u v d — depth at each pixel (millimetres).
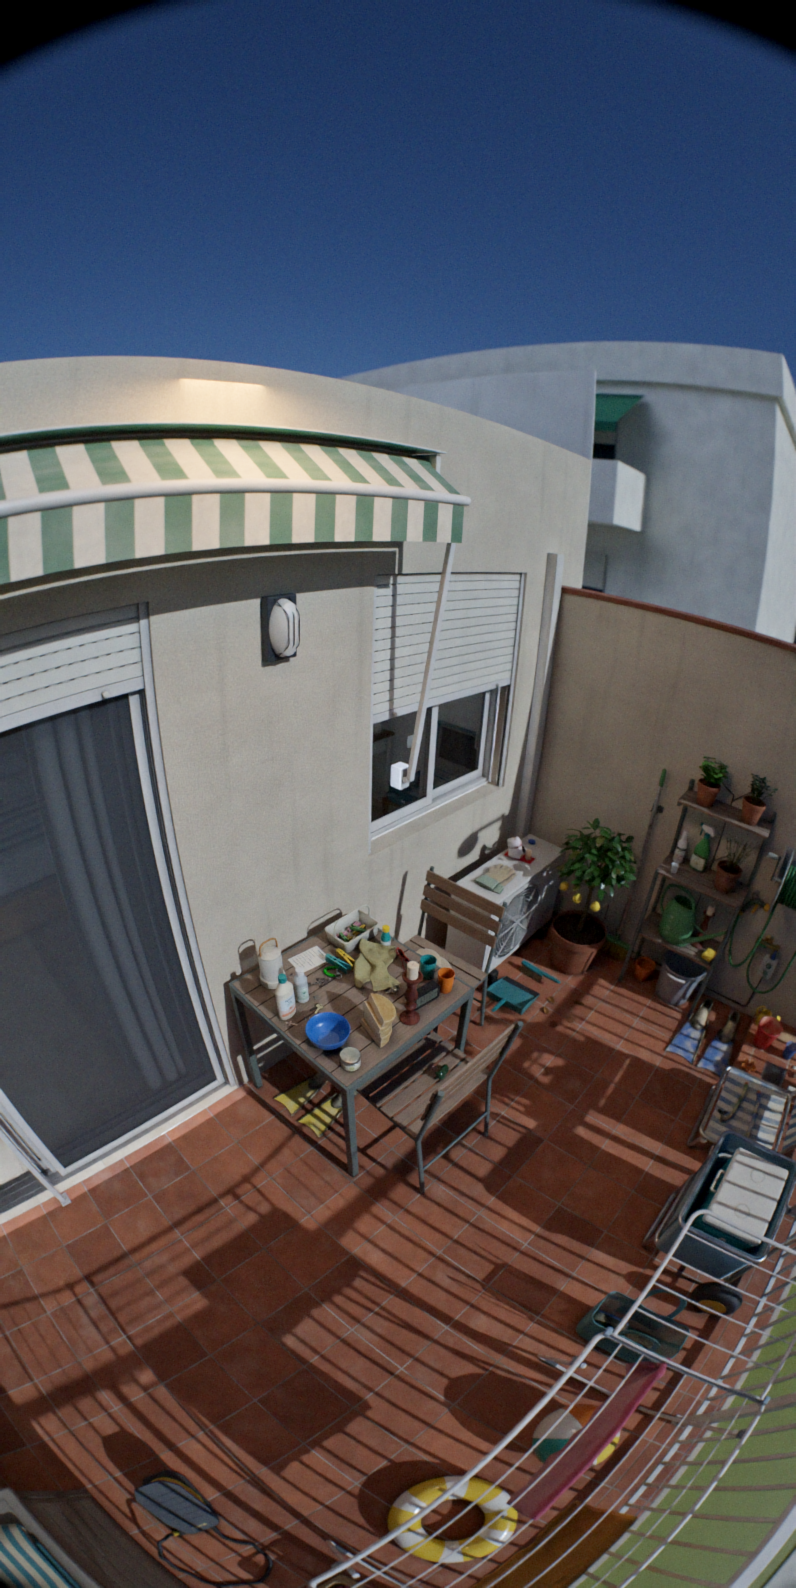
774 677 2310
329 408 1536
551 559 2810
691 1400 1065
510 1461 956
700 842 2811
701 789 2624
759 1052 2606
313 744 2116
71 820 1541
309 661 1950
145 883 1837
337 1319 1520
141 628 1443
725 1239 1414
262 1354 1341
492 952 2635
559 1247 1813
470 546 2338
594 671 3000
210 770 1807
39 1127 1716
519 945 3392
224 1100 2412
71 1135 1857
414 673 2427
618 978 3255
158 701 1567
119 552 1042
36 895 1514
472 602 2537
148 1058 2090
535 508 2581
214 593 1563
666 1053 2742
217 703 1732
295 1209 1952
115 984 1859
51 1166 1834
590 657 2985
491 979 3196
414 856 2902
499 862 3242
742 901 2619
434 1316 1552
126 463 1019
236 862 2036
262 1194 1997
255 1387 1205
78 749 1484
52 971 1631
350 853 2514
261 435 1388
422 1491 811
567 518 2833
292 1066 2643
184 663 1585
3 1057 1534
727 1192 1533
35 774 1398
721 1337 1296
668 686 2731
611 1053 2766
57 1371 1023
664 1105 2439
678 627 2572
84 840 1599
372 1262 1761
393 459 1682
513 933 3491
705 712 2636
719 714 2585
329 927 2418
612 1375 1251
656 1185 2038
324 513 1407
